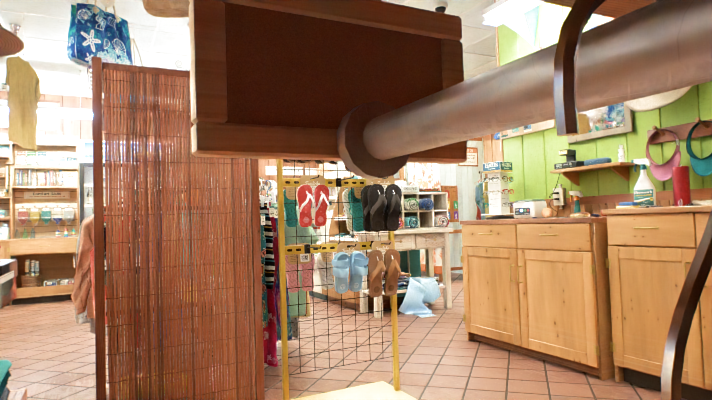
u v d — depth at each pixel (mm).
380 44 219
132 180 1769
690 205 2316
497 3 3202
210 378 1858
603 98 99
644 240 2444
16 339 4135
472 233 3506
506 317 3229
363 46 215
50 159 6635
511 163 3614
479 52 5598
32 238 6253
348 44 212
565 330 2819
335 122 207
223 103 184
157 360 1780
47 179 6513
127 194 1758
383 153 175
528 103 113
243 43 191
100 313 1698
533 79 109
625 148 2945
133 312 1750
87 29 3150
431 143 151
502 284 3257
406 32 225
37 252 6188
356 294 4868
